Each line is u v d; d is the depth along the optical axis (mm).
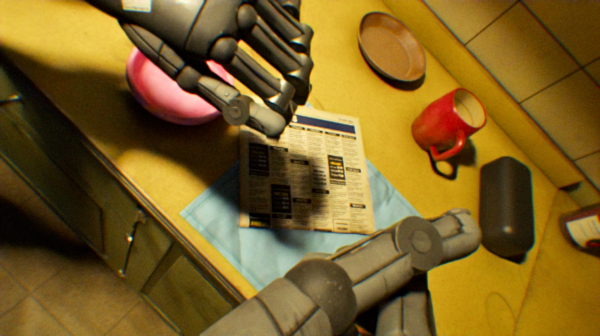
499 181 598
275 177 464
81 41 430
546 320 587
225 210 427
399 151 588
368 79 622
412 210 552
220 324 103
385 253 128
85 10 447
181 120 414
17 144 746
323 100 559
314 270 115
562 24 588
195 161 435
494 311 547
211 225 413
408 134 613
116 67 436
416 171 588
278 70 274
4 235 1066
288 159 482
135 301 1145
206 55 239
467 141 675
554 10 583
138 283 903
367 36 657
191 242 397
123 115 418
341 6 665
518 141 730
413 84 669
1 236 1063
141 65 437
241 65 247
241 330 98
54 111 406
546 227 679
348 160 526
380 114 602
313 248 457
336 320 110
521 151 738
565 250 678
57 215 1142
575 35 586
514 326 553
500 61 675
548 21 596
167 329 1153
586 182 719
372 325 174
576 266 674
